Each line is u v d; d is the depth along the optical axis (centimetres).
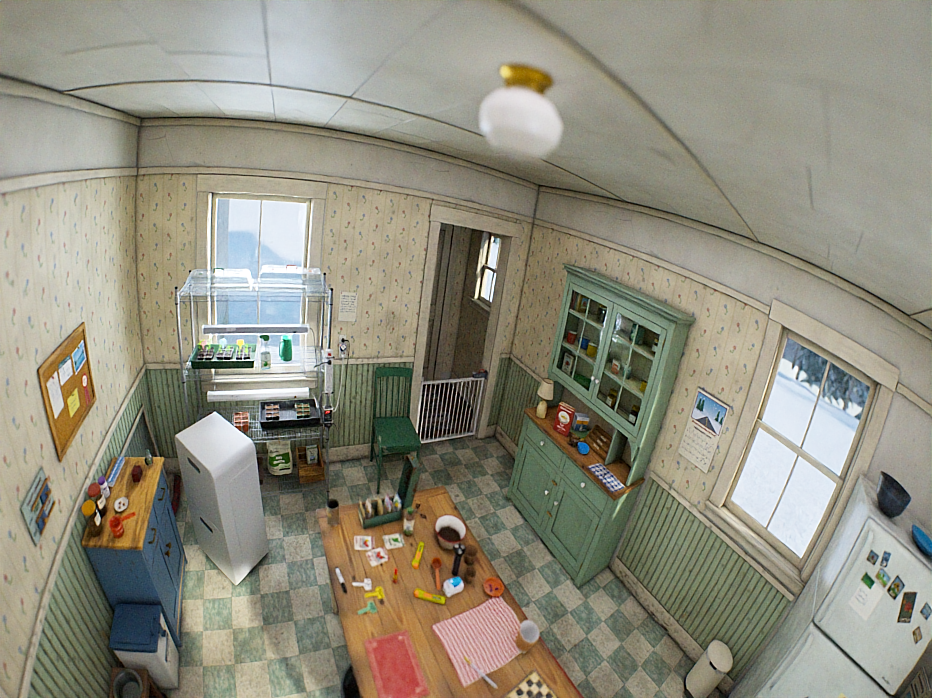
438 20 66.7
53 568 67.0
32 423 70.0
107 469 140.0
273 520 257.7
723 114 60.3
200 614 165.6
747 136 62.6
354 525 186.1
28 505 58.9
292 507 276.5
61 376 96.3
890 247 48.1
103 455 136.9
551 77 84.1
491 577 172.1
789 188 72.8
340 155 262.9
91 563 100.5
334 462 342.0
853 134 30.2
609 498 238.2
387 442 312.4
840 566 80.6
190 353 241.9
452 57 87.6
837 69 22.7
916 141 15.6
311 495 295.3
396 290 325.1
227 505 180.6
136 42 59.5
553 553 288.6
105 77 75.7
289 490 271.3
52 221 82.9
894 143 21.3
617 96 81.0
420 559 176.7
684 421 227.1
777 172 69.1
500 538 301.6
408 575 166.2
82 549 96.0
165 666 111.6
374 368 336.4
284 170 243.9
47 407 82.0
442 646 135.7
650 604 237.5
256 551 211.9
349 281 299.8
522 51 73.8
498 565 274.5
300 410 280.4
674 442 234.2
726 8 30.4
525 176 328.7
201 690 126.5
